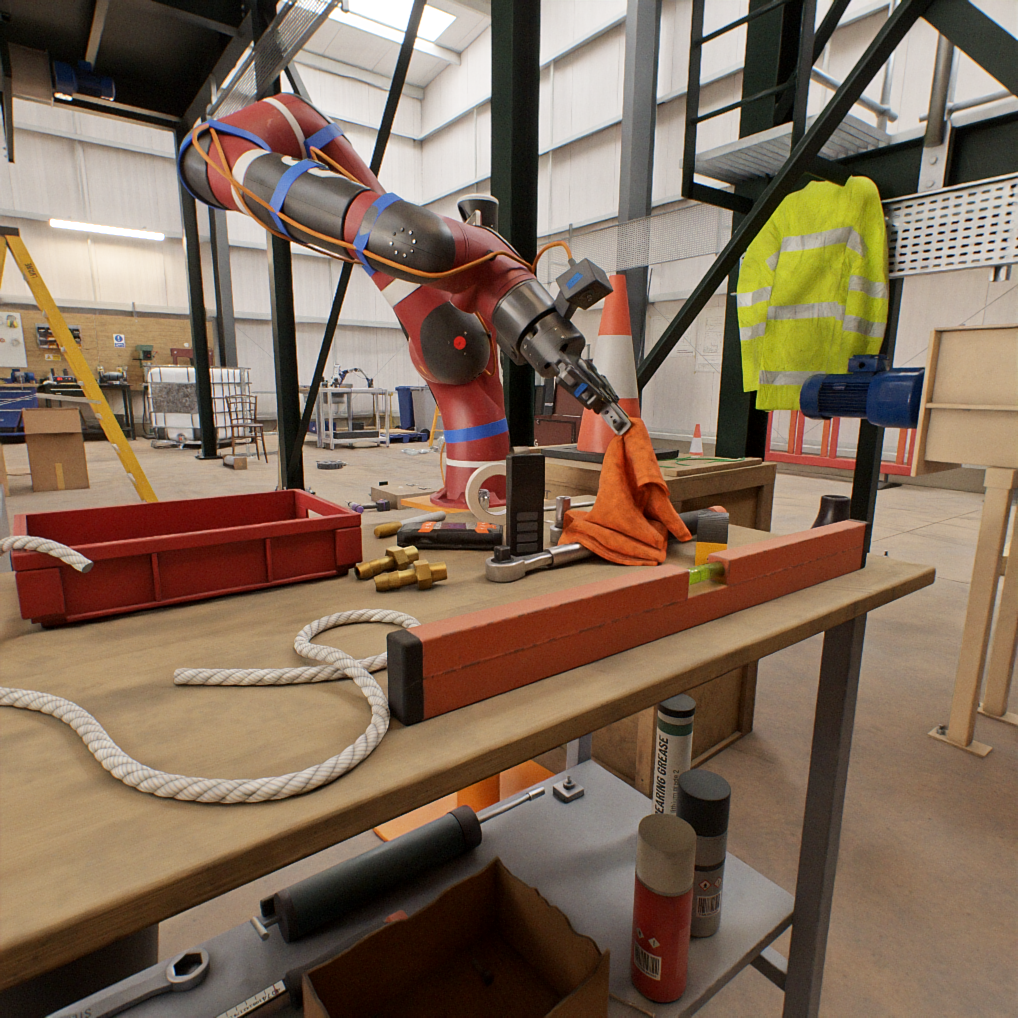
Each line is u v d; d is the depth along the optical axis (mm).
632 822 1055
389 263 748
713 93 8121
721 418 2800
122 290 10935
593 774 1182
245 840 299
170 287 11351
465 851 964
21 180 9931
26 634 536
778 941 1185
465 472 1314
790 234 2358
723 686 1772
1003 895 1300
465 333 1080
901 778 1680
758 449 2834
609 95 9467
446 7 10947
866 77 1618
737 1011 1053
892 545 4118
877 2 6376
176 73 6589
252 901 1264
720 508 903
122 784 340
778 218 2414
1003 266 1953
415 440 10892
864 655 2439
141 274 11061
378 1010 727
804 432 7659
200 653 502
